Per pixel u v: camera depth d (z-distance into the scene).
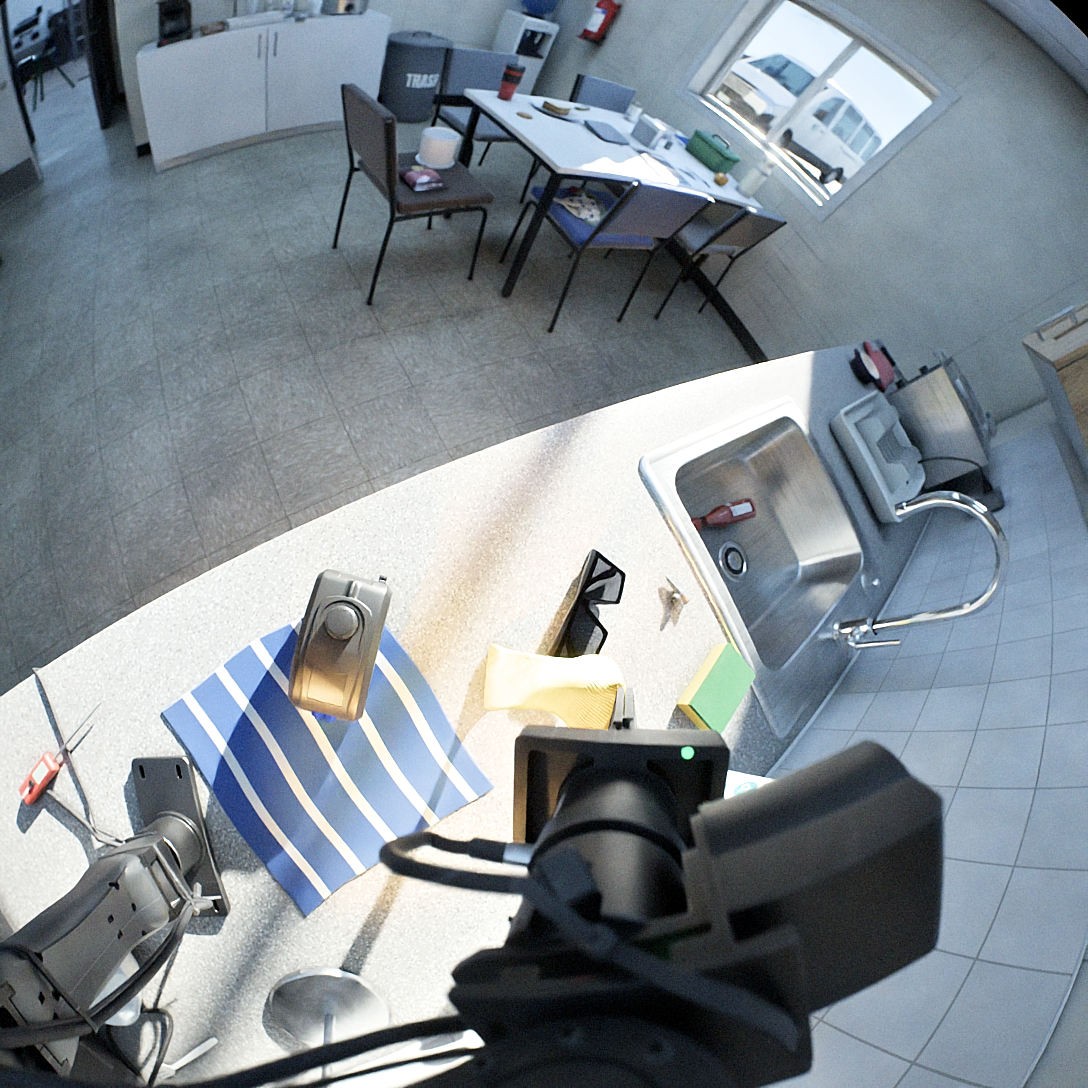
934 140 0.739
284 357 1.373
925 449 0.960
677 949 0.061
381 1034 0.072
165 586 1.076
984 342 1.123
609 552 0.553
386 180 1.028
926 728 0.405
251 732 0.366
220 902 0.294
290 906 0.328
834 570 0.833
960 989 0.108
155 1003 0.214
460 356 1.620
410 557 0.467
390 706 0.422
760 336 2.212
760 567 0.879
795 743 0.586
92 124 1.118
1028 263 0.725
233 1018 0.249
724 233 1.522
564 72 1.949
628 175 1.215
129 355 1.145
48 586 0.898
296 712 0.388
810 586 0.845
